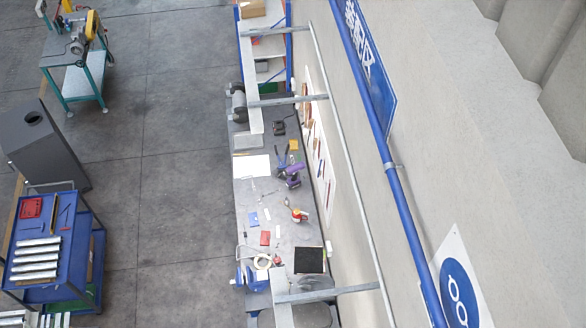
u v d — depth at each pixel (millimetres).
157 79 5526
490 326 945
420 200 1302
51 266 3171
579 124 846
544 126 927
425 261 1214
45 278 3160
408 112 1313
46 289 3456
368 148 1813
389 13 1363
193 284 4010
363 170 1940
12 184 4604
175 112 5209
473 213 983
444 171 1112
